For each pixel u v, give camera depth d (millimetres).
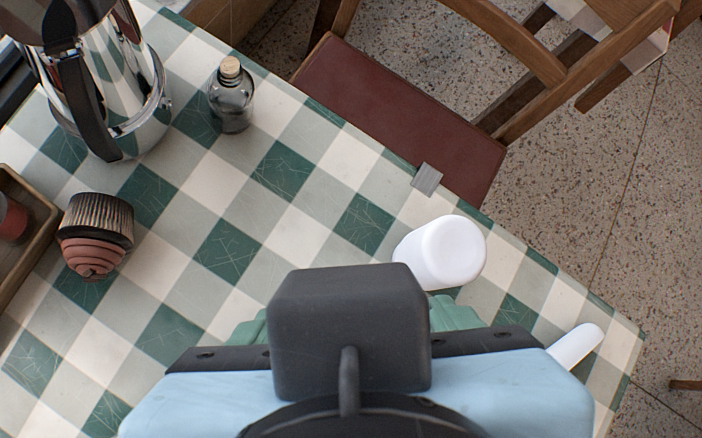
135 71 314
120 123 347
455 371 100
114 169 409
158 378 382
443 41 1417
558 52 805
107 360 375
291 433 63
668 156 1544
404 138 805
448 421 74
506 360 103
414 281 99
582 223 1392
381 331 90
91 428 360
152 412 88
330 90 794
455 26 1440
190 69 443
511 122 829
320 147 455
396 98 818
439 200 470
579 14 644
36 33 231
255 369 112
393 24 1391
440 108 832
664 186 1509
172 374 109
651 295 1402
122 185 408
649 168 1507
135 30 294
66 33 233
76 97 252
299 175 445
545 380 90
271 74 461
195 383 103
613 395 469
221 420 85
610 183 1450
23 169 390
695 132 1613
